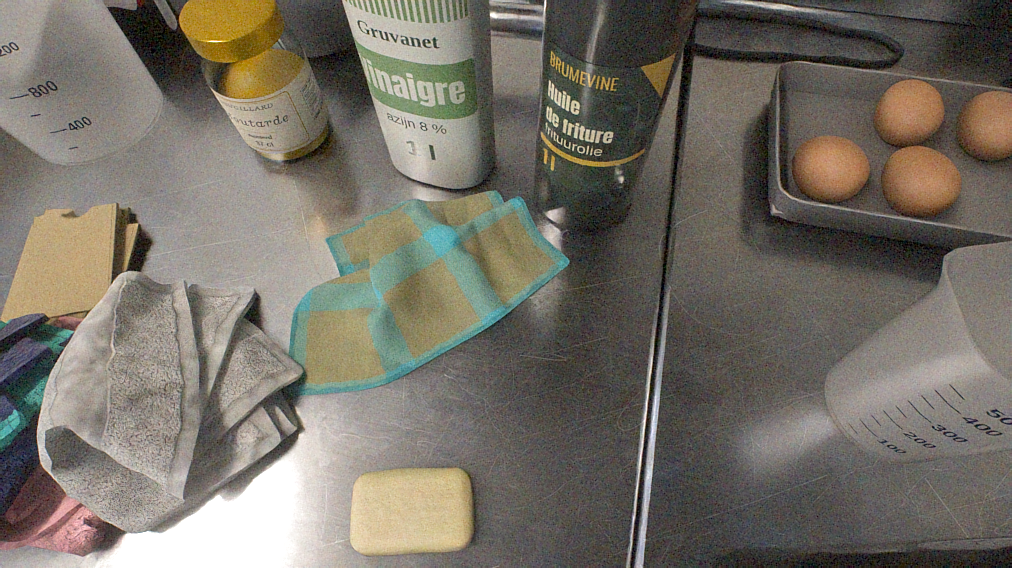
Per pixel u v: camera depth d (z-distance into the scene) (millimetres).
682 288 373
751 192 410
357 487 302
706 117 448
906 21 498
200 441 307
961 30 490
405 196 417
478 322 360
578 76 275
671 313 364
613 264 384
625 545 299
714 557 295
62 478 274
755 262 381
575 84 281
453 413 336
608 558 296
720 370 345
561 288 376
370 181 425
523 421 333
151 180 431
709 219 400
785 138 419
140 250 400
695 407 334
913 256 380
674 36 255
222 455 310
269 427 319
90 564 301
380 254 351
